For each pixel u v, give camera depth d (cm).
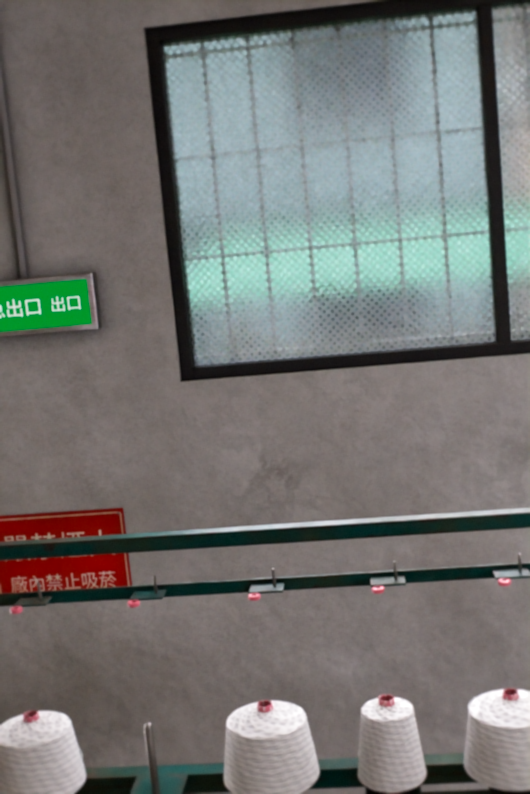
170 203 247.5
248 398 251.4
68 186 247.0
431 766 190.7
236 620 260.9
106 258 249.0
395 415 248.8
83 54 241.7
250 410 251.8
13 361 255.2
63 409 256.1
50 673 267.9
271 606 259.5
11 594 192.1
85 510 259.6
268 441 252.7
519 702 178.1
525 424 246.4
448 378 246.3
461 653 257.0
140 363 252.4
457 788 262.9
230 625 261.3
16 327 249.6
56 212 248.3
